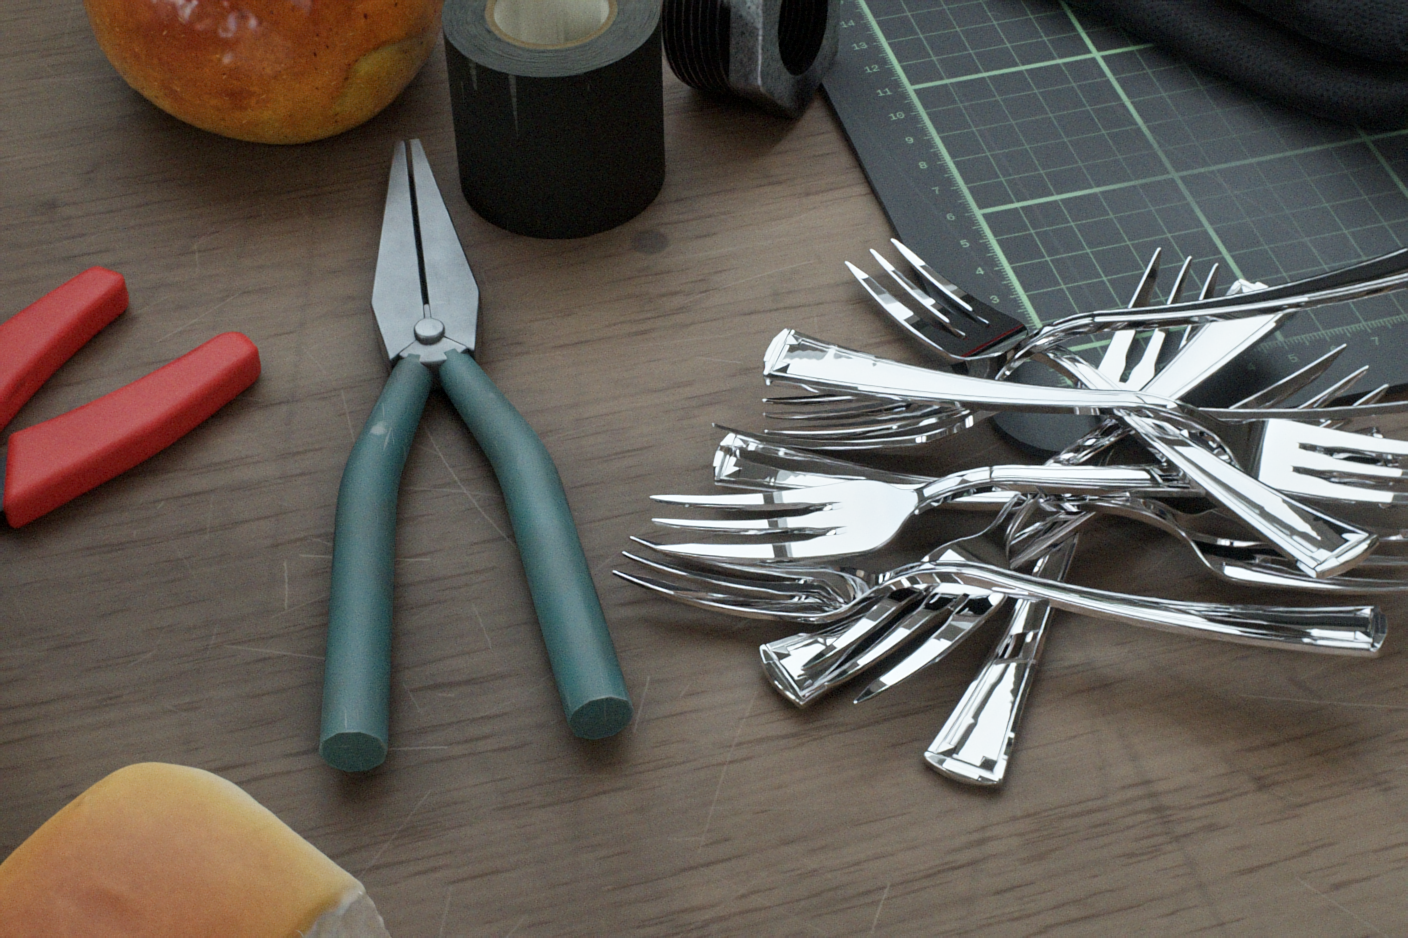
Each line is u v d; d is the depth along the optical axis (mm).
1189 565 473
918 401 482
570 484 491
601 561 476
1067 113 571
